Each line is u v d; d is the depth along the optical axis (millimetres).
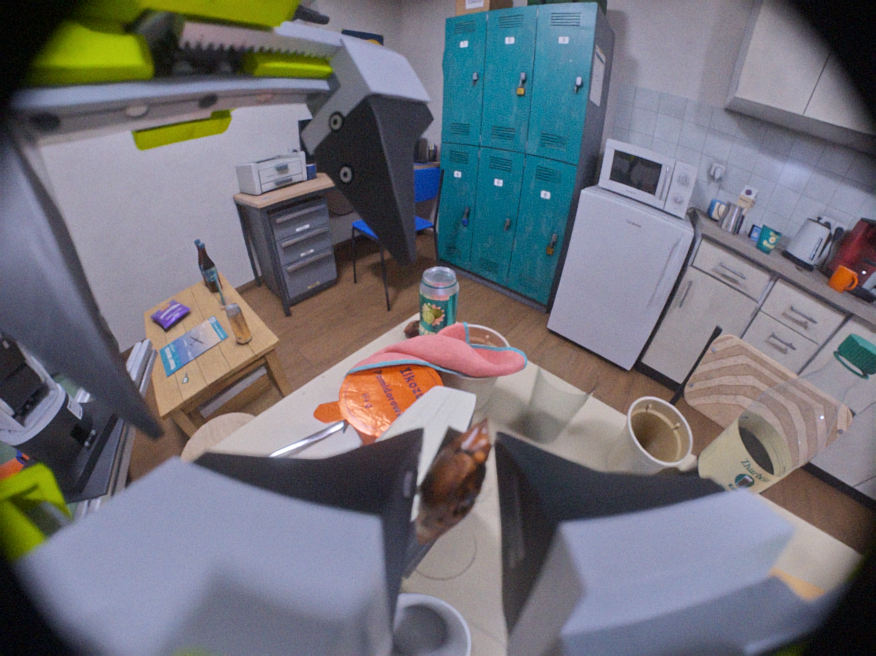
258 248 1785
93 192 855
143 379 360
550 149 1278
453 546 251
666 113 1033
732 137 850
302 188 1464
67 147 659
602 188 1277
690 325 1093
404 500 52
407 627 183
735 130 821
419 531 73
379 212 98
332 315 1771
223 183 1493
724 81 736
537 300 1809
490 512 280
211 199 1481
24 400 142
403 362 294
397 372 295
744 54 532
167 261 1408
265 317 1743
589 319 1448
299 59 65
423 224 1769
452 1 1331
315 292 1956
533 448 71
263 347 911
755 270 767
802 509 653
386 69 81
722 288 911
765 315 791
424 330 428
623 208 1065
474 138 1520
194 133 68
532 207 1527
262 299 1904
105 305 1136
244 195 1500
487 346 389
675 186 965
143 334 1423
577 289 1421
